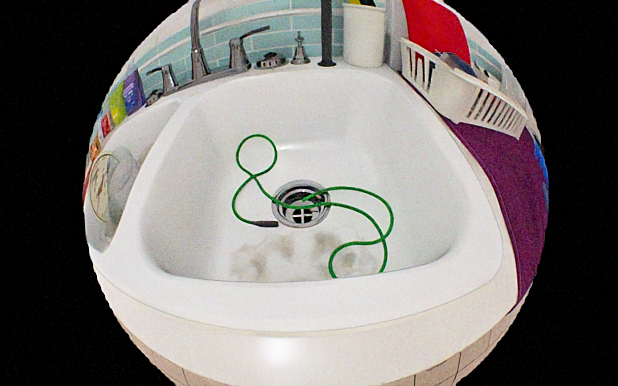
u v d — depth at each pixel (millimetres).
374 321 138
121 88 306
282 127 489
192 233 314
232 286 151
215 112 406
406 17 304
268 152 509
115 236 169
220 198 420
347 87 425
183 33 330
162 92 396
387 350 132
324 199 440
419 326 142
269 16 365
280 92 424
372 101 428
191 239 308
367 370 122
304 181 464
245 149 505
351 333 145
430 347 126
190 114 324
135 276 144
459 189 211
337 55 482
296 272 344
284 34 421
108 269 136
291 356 133
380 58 395
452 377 540
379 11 288
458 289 140
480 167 253
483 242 163
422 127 283
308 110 462
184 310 134
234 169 480
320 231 394
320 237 386
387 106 397
